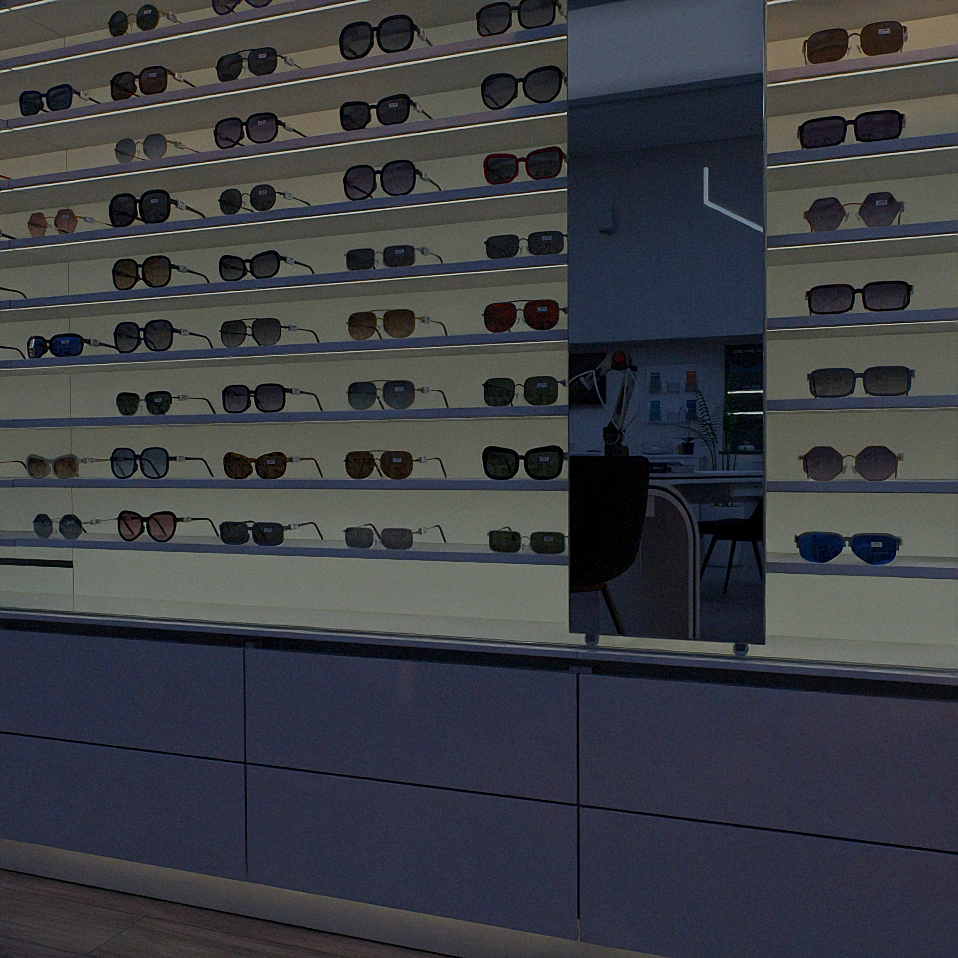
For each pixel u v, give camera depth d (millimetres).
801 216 1579
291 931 1740
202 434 2011
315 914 1739
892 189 1529
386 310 1677
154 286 1853
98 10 1988
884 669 1346
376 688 1616
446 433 1813
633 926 1469
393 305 1846
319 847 1663
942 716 1309
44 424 1956
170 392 2037
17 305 1974
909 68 1395
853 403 1409
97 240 1911
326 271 1896
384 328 1680
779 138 1588
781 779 1386
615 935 1479
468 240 1788
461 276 1670
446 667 1569
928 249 1474
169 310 2029
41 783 1884
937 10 1479
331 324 1895
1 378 2204
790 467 1594
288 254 1926
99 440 2108
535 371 1748
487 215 1738
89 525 2123
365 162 1822
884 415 1541
